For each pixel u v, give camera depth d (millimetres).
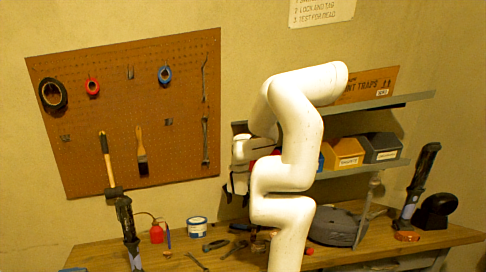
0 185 1303
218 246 1168
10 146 1221
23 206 1366
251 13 1057
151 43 1059
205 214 1479
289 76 559
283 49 1126
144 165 1267
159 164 1298
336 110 1046
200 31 1053
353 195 1500
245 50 1116
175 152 1298
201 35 1060
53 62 1062
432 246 980
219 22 1062
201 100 1175
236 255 1100
